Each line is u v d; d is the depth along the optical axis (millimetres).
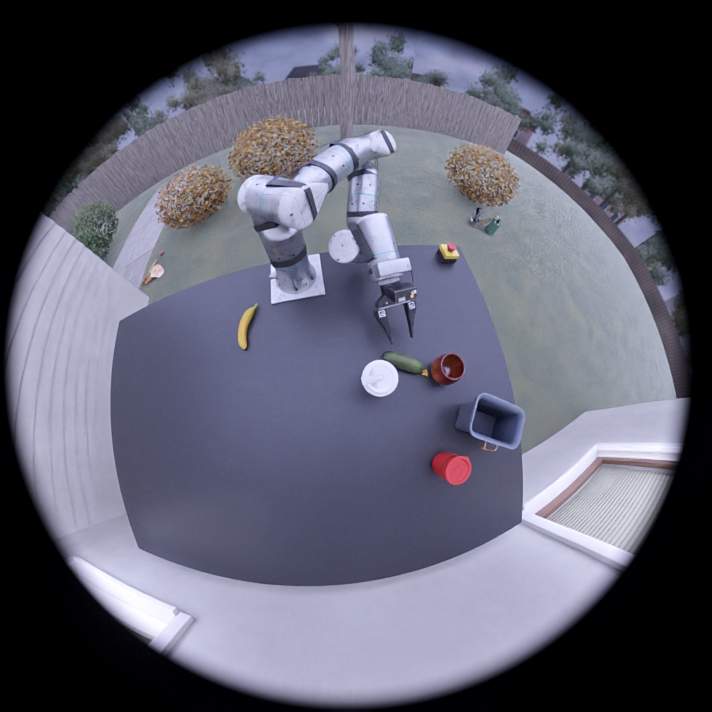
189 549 509
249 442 638
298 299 758
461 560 556
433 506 591
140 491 553
